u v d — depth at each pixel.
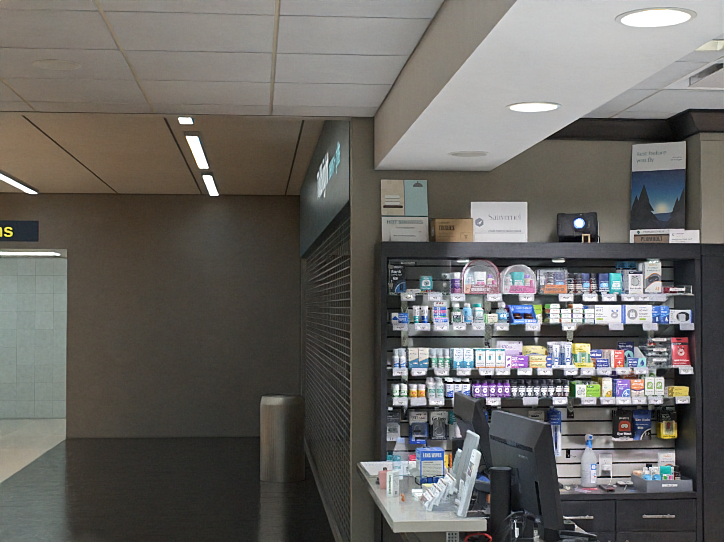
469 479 4.115
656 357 6.334
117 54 4.713
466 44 3.488
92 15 4.085
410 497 4.544
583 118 6.261
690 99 5.717
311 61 4.843
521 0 2.808
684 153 6.240
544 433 3.984
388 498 4.520
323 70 5.026
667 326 6.077
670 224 6.213
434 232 6.030
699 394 6.032
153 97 5.674
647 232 6.195
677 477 6.174
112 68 4.988
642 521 5.988
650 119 6.294
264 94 5.592
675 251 6.040
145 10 4.015
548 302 6.287
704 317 6.045
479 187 6.295
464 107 4.305
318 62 4.863
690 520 6.011
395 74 5.111
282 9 4.000
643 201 6.299
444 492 4.668
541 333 6.279
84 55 4.732
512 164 6.315
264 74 5.113
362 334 6.216
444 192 6.277
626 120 6.286
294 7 3.974
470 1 3.425
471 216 6.131
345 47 4.583
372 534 6.192
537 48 3.327
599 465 6.283
